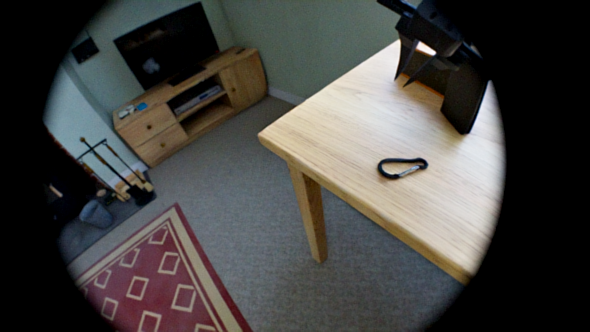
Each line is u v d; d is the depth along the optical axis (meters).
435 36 0.142
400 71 0.262
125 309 0.891
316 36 1.194
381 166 0.269
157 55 1.434
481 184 0.216
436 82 0.339
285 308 0.784
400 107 0.349
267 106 1.904
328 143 0.330
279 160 1.376
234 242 1.043
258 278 0.893
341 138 0.331
